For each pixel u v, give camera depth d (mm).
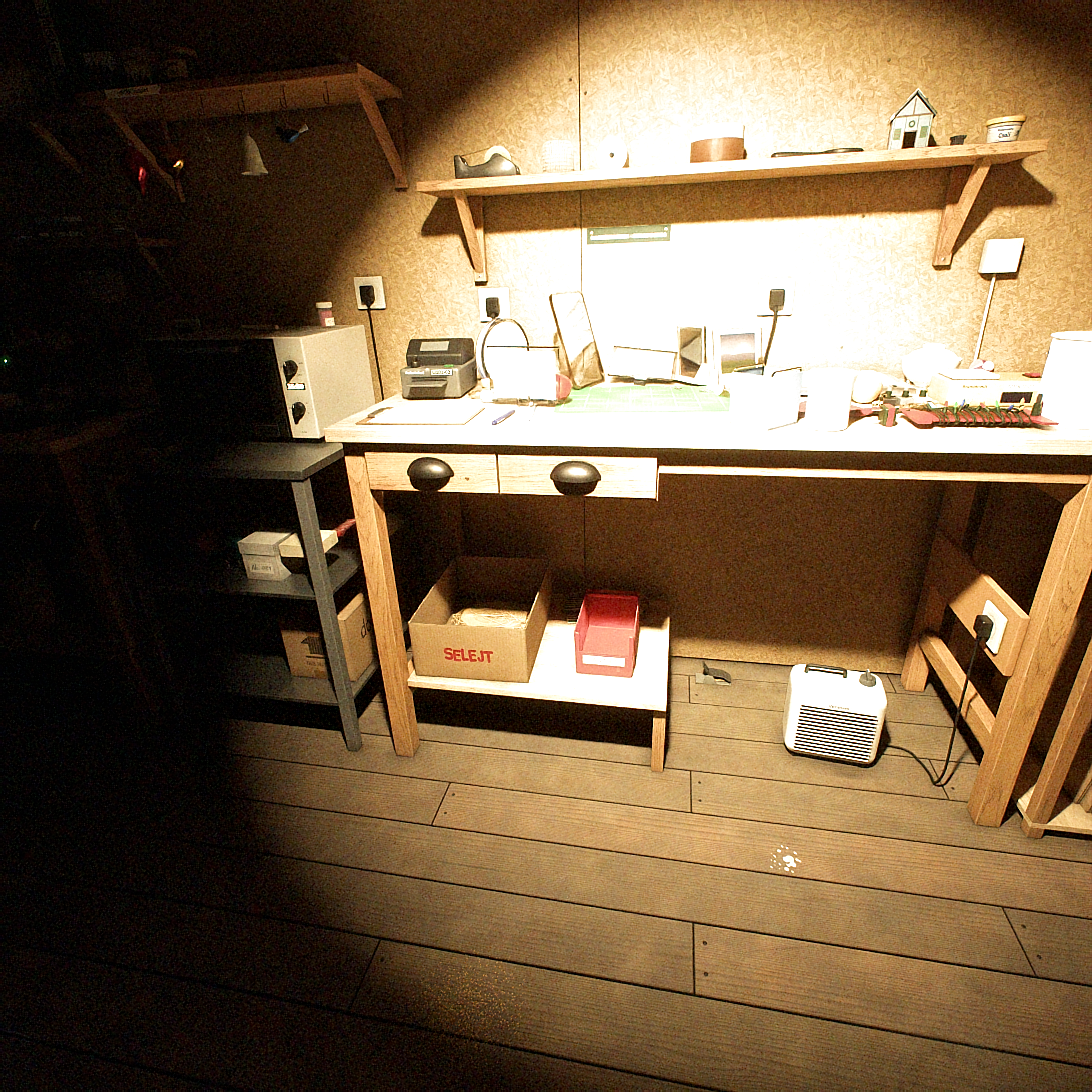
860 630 1881
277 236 1741
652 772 1594
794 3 1328
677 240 1553
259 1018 1096
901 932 1195
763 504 1782
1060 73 1292
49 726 1844
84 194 1799
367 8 1481
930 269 1475
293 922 1263
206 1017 1101
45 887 1351
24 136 1765
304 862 1384
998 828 1402
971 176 1300
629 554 1928
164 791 1594
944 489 1670
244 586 1572
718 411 1296
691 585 1930
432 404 1482
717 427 1180
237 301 1841
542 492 1276
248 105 1542
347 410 1680
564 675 1599
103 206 1803
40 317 1991
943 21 1294
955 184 1383
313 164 1646
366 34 1503
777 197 1476
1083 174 1350
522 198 1582
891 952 1163
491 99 1508
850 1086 977
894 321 1533
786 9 1335
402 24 1481
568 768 1617
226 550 1667
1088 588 1472
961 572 1498
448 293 1714
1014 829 1398
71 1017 1109
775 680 1921
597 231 1577
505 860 1371
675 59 1407
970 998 1086
